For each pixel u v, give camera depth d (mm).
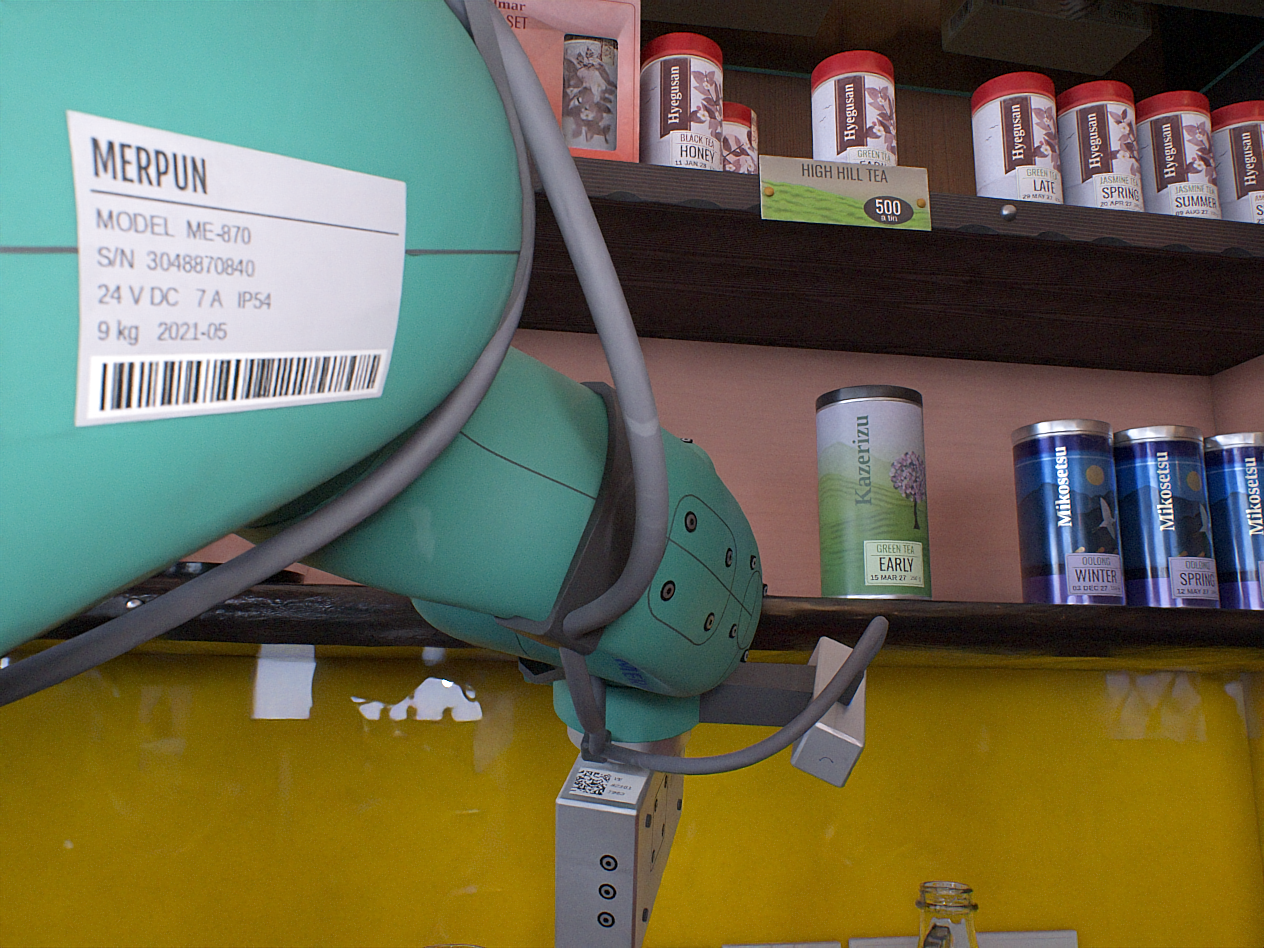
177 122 115
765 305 1059
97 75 107
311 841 989
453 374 177
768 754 429
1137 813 1135
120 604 750
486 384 219
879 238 902
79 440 109
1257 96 1173
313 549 218
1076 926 1098
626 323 196
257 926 966
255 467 136
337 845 992
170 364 117
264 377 131
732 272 978
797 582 1130
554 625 296
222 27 121
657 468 209
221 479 131
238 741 996
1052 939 1082
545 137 189
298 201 131
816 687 484
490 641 414
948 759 1112
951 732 1118
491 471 292
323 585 775
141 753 979
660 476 210
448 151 161
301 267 133
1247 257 932
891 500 860
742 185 858
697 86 898
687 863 1043
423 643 784
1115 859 1120
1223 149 1003
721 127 915
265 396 132
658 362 1155
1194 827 1143
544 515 298
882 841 1081
